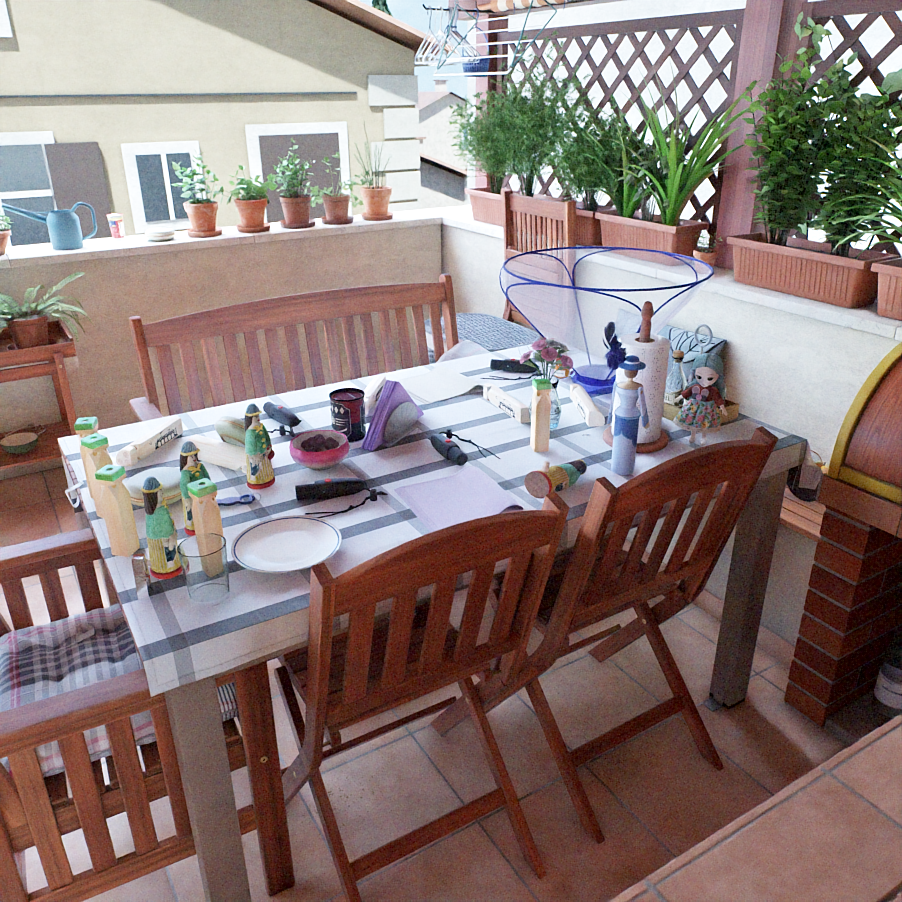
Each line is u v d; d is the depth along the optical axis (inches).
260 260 145.85
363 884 66.37
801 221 98.95
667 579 69.91
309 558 54.92
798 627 88.57
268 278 147.82
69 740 51.70
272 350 106.33
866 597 76.61
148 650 46.47
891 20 89.70
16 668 61.87
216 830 53.29
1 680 61.27
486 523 50.37
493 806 68.13
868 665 82.35
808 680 81.79
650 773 76.87
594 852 69.00
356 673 53.42
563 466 64.29
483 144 151.18
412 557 48.42
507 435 74.72
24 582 107.37
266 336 105.65
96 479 53.45
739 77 105.26
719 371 69.29
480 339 127.36
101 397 139.65
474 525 49.96
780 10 98.27
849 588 75.17
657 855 68.69
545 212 131.00
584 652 93.34
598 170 122.43
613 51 125.88
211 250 140.64
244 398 105.40
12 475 136.49
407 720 75.22
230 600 50.97
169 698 48.27
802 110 101.22
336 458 66.83
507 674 65.55
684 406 72.08
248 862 68.33
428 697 86.64
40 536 118.39
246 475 67.39
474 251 155.59
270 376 154.91
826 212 94.76
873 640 81.16
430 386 86.69
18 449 122.03
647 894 22.18
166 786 56.82
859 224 92.95
